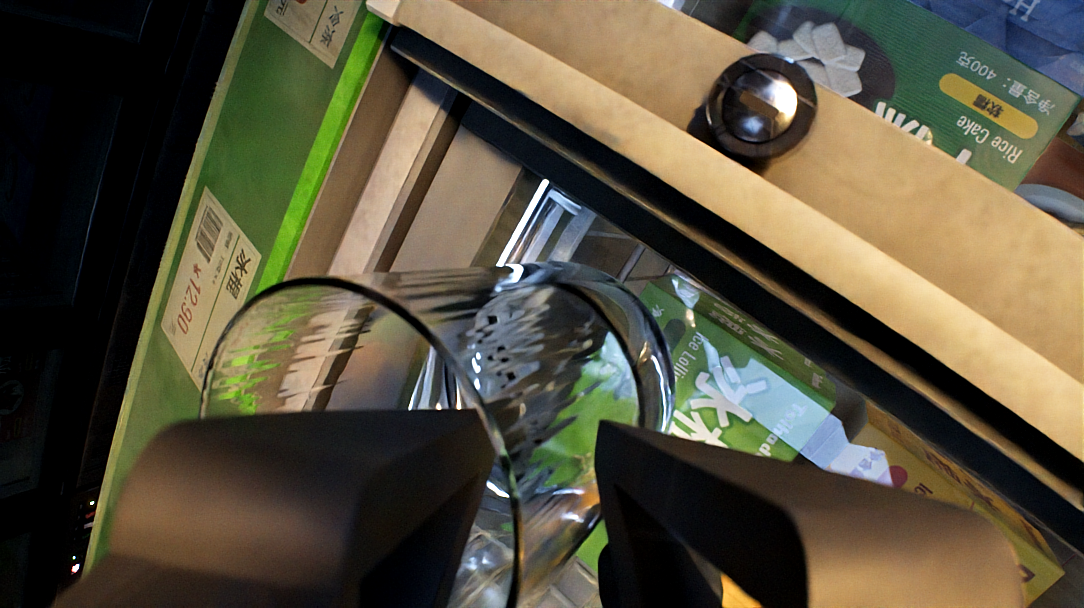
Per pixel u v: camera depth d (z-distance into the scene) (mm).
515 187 207
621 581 93
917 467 271
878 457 280
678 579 85
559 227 272
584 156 165
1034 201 298
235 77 245
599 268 406
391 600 78
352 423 68
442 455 71
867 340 136
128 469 317
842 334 138
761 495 52
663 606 81
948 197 125
